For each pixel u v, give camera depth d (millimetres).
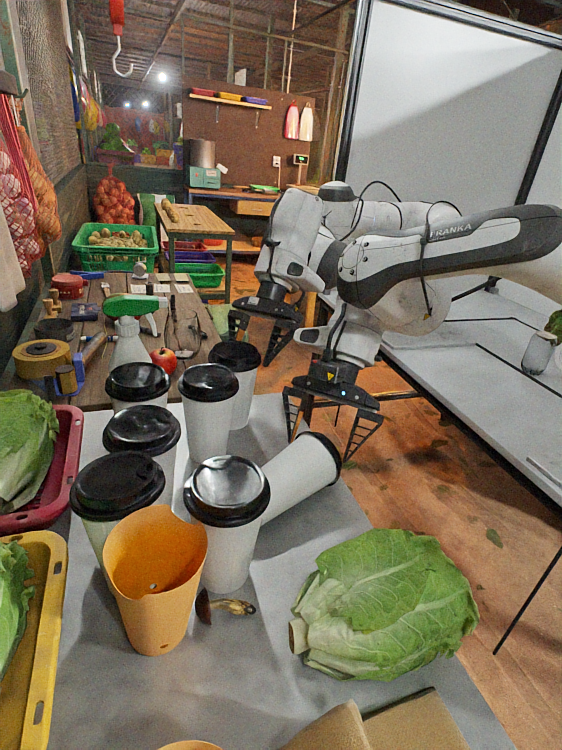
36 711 357
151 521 400
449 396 998
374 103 1379
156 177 4326
